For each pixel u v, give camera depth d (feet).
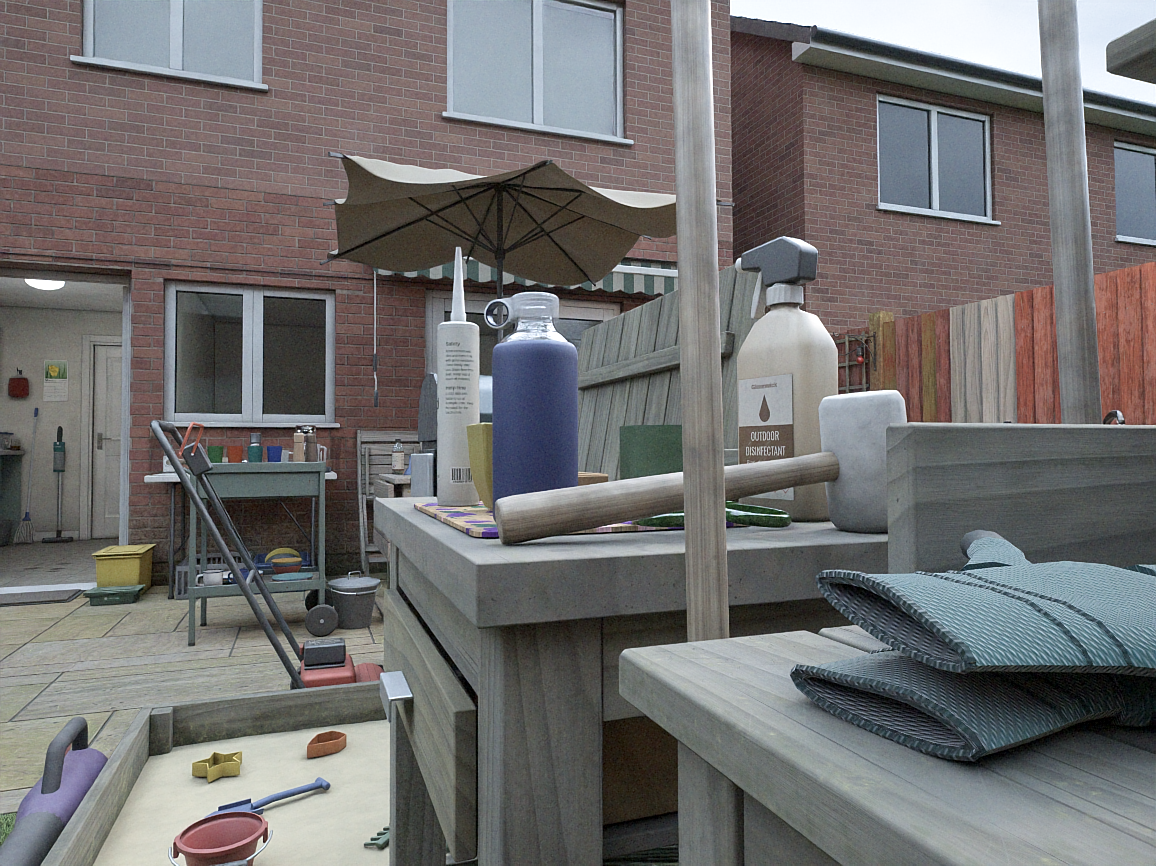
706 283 1.427
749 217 27.080
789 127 24.867
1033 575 0.862
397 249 16.183
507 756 1.558
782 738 0.740
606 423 6.520
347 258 16.476
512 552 1.635
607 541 1.827
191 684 9.293
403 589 3.199
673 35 1.485
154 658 10.487
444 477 2.789
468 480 2.793
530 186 13.776
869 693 0.826
